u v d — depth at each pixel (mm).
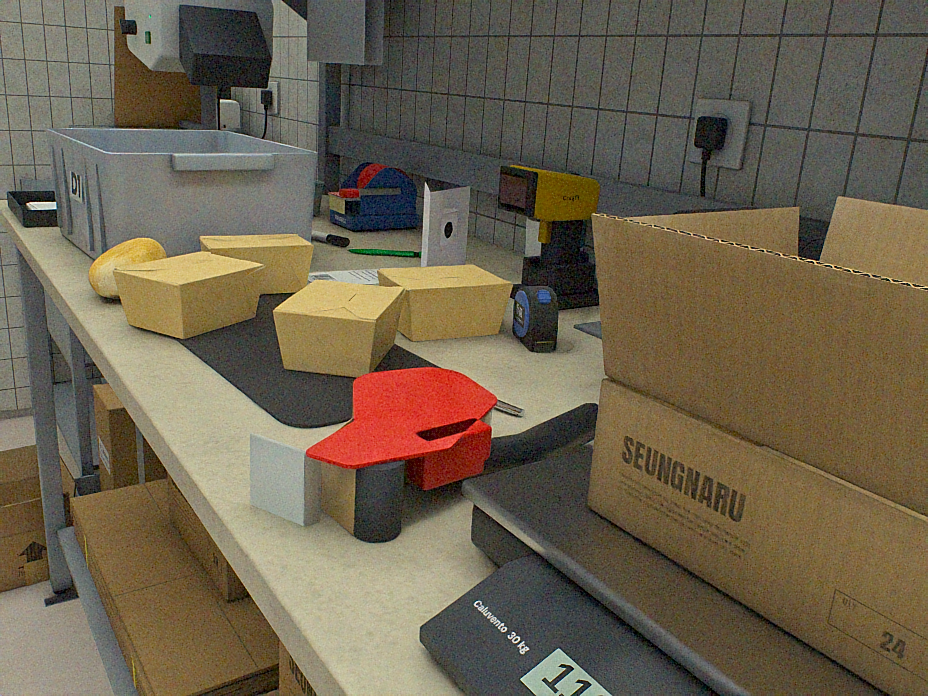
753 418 382
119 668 1447
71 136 1348
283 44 2218
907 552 333
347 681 412
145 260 994
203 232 1148
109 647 1496
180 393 752
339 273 1225
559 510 484
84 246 1237
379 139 1737
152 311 890
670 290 395
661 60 1151
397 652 435
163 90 1977
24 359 2763
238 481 601
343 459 521
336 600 474
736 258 356
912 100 876
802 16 969
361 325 778
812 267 328
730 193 1082
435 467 562
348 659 427
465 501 594
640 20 1174
